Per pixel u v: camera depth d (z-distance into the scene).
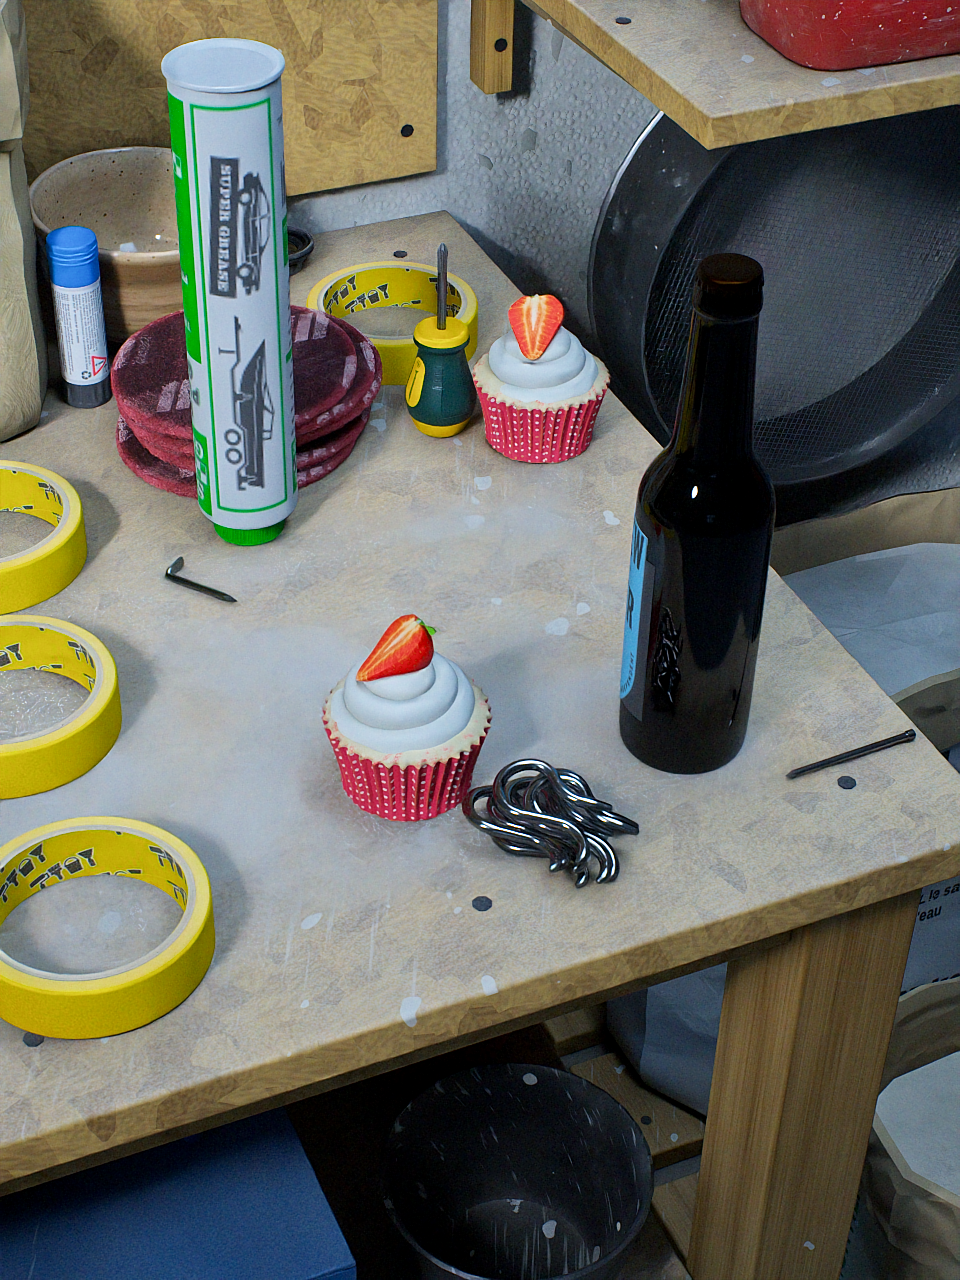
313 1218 0.963
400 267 1.188
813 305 1.472
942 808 0.882
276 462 0.987
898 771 0.900
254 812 0.872
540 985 0.809
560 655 0.958
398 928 0.823
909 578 1.485
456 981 0.802
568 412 1.056
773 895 0.841
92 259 1.065
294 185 1.237
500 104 1.276
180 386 1.063
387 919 0.827
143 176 1.183
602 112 1.309
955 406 1.589
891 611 1.456
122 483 1.059
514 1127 1.141
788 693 0.939
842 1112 0.992
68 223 1.173
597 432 1.103
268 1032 0.781
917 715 1.358
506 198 1.318
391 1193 1.072
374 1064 0.845
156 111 1.175
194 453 1.055
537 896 0.838
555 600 0.990
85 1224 0.958
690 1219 1.505
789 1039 0.940
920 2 1.013
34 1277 0.936
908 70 1.032
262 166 0.894
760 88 1.012
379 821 0.870
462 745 0.848
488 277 1.232
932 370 1.476
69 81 1.144
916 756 0.907
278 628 0.970
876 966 0.931
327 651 0.956
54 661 0.936
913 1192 1.203
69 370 1.101
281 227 0.921
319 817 0.871
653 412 1.356
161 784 0.886
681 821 0.873
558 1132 1.136
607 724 0.921
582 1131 1.127
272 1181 0.979
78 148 1.169
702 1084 1.546
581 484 1.065
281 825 0.867
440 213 1.294
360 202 1.277
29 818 0.867
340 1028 0.783
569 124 1.305
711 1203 1.072
